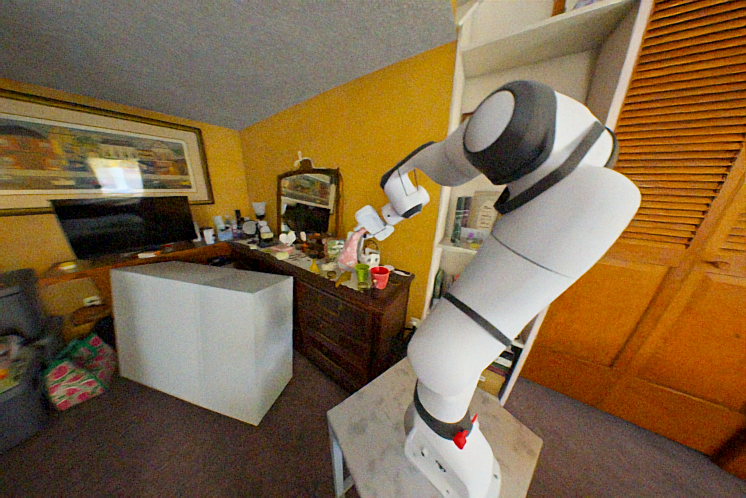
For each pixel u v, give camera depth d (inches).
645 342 31.57
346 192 52.63
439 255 48.10
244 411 34.67
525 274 7.59
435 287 47.62
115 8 23.34
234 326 33.50
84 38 27.82
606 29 23.02
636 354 32.64
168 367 38.16
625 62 20.26
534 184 6.98
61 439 31.28
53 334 40.41
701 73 22.16
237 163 82.59
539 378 44.08
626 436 33.48
